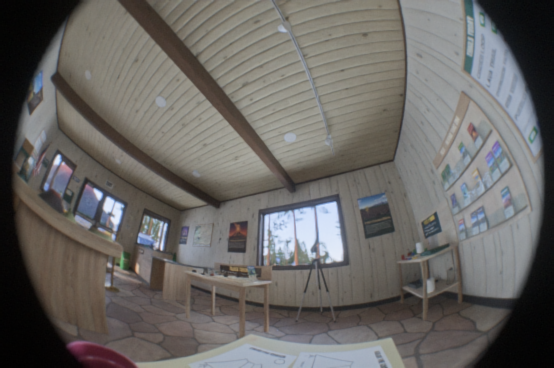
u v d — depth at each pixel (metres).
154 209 4.315
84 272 0.323
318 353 0.289
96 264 0.458
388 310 1.321
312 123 2.132
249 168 3.096
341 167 3.049
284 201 3.524
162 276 2.417
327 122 2.100
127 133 1.943
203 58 1.236
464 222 0.715
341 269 2.306
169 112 1.796
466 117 0.514
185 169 3.066
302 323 1.589
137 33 0.653
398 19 0.640
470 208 0.631
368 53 1.141
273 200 3.673
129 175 3.188
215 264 2.185
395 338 0.613
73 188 1.523
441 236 1.156
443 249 0.899
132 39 0.683
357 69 1.348
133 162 2.708
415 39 0.661
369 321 1.200
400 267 1.677
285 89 1.676
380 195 2.570
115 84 1.078
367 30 0.901
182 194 4.160
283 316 1.945
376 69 1.289
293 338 1.135
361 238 2.407
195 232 4.400
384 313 1.280
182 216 5.193
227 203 4.340
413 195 2.042
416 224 1.980
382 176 2.719
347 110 1.886
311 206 3.300
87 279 0.323
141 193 3.938
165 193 4.136
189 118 1.954
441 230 1.166
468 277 0.475
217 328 1.244
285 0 0.750
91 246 0.446
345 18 0.846
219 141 2.418
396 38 0.858
